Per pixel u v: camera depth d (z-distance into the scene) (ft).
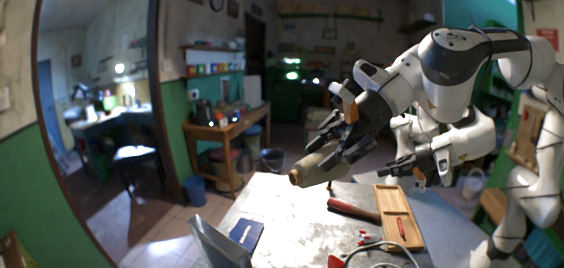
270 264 1.266
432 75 0.732
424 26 7.727
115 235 3.490
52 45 4.208
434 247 1.721
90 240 1.971
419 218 2.241
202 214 5.083
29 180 0.855
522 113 2.497
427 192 2.788
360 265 1.240
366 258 1.298
